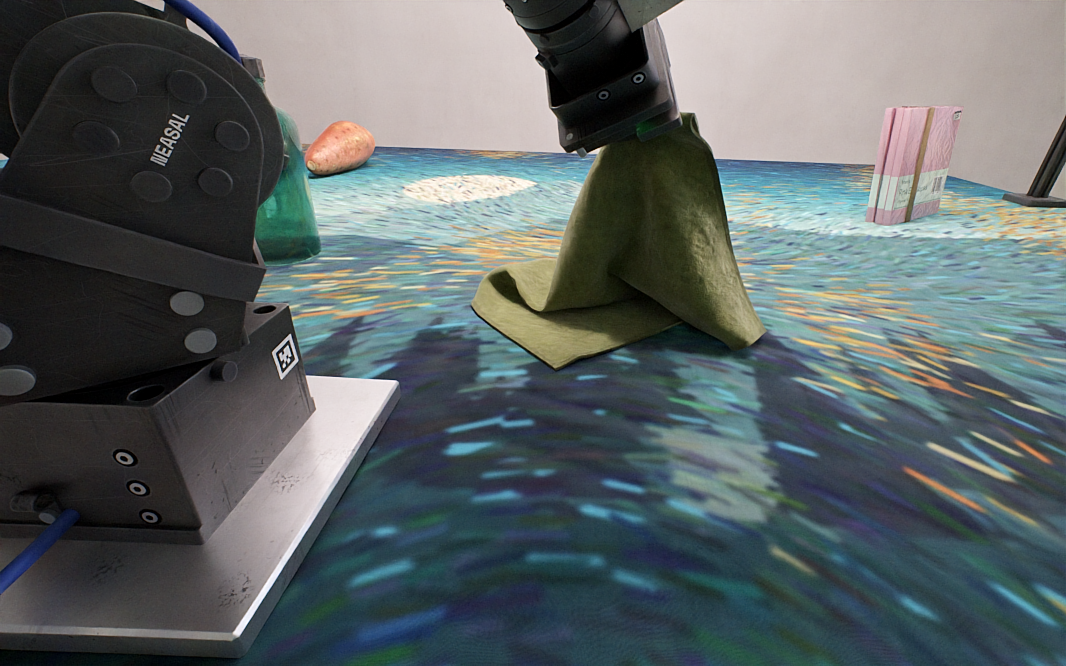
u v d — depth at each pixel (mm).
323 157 899
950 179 1078
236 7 1376
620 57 280
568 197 826
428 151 1248
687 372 348
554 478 254
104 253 161
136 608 176
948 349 388
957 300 477
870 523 233
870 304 463
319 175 939
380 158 1133
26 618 174
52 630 171
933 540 226
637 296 453
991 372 359
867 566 213
